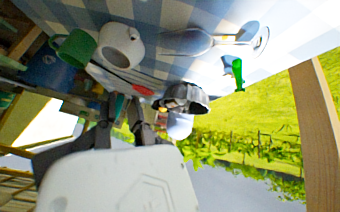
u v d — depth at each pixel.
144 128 0.106
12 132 2.097
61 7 0.184
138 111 0.111
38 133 2.764
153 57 0.308
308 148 0.307
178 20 0.178
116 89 0.726
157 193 0.056
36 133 2.702
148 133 0.102
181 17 0.172
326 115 0.282
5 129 1.953
